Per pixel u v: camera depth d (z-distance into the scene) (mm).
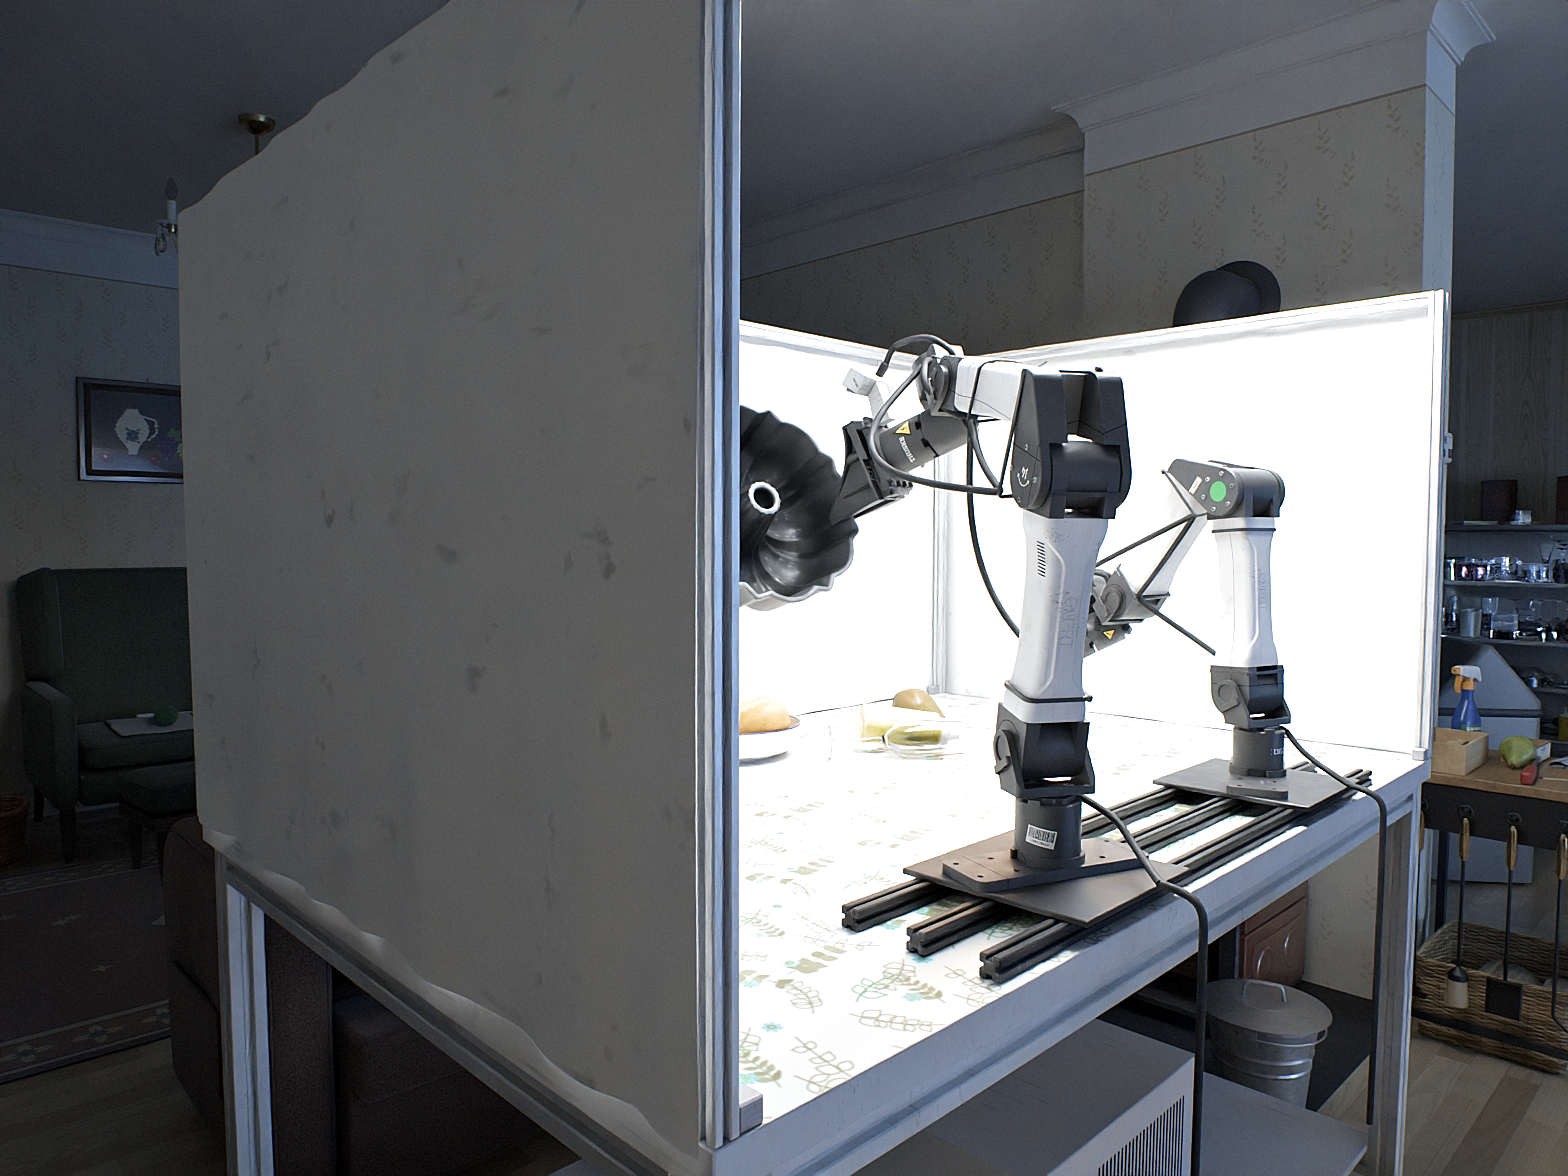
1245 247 2859
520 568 686
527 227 662
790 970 815
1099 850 1011
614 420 597
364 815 879
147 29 2686
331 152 889
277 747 1026
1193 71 2896
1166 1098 1421
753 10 2612
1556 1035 2284
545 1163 1980
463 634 739
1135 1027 2540
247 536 1080
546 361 654
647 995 598
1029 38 2751
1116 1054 1489
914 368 1247
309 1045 1734
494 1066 779
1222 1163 1597
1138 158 3075
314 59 2872
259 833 1064
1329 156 2692
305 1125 1734
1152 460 1934
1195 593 1881
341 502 904
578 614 626
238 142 3479
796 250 4293
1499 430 5913
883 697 2189
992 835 1189
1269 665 1342
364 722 872
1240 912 1113
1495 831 2326
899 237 3897
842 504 1266
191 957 1983
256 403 1045
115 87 3035
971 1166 1245
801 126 3360
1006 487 2161
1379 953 1248
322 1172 1757
